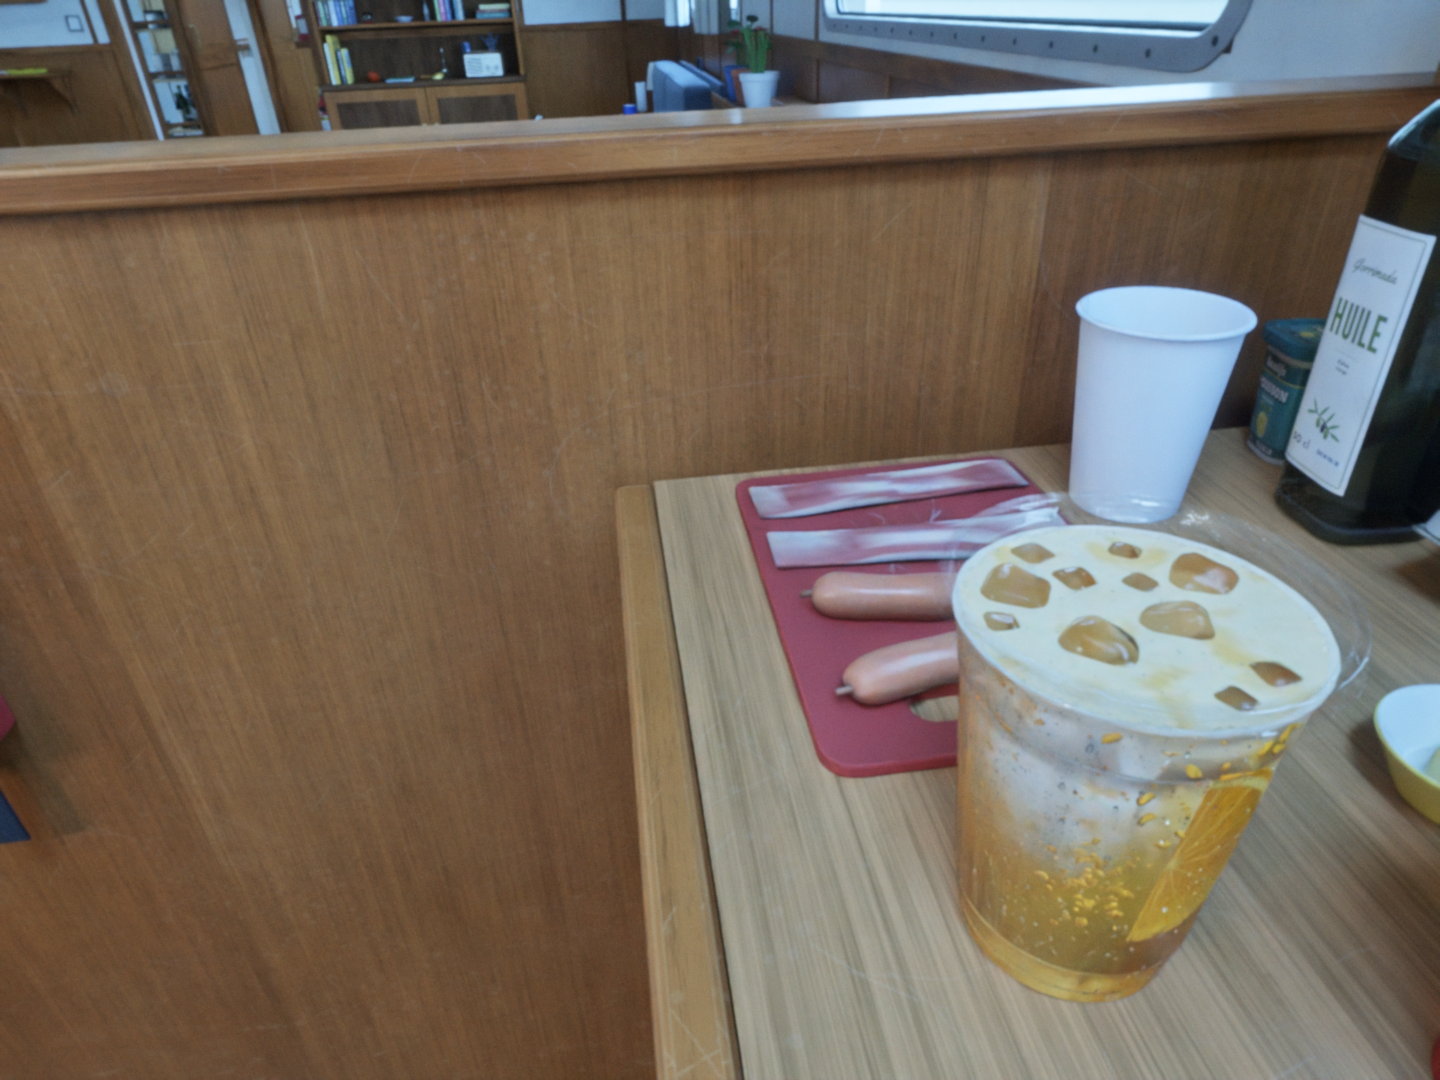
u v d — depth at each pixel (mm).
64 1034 811
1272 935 287
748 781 352
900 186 530
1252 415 579
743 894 308
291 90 7972
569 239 521
